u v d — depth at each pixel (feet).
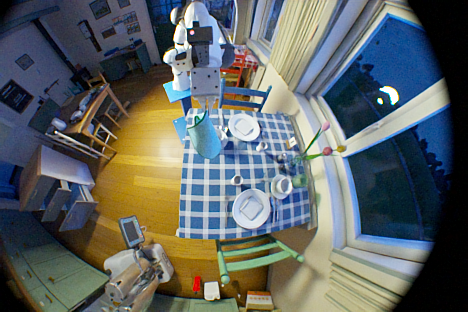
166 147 4.770
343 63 1.140
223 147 2.050
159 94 6.277
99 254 2.398
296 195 1.706
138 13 3.888
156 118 5.447
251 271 2.619
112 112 5.376
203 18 0.587
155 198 3.852
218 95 0.837
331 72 1.506
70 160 3.065
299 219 1.498
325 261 0.934
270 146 2.144
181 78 2.731
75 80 5.505
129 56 6.797
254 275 2.522
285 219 1.528
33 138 2.748
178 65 0.790
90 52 5.172
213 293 1.887
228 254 1.351
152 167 4.374
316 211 1.645
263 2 2.763
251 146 2.135
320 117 2.089
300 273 1.327
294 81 2.159
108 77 7.334
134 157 4.526
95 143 4.778
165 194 3.945
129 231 2.204
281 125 2.384
